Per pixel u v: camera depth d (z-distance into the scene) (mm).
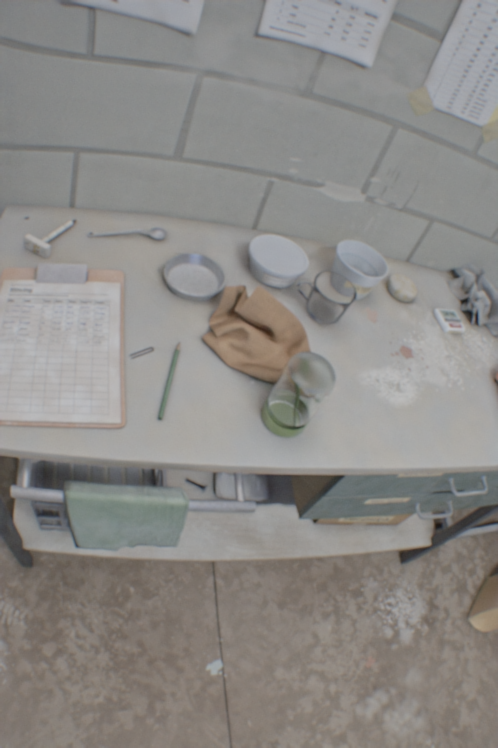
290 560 1509
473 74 716
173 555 1222
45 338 709
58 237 851
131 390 708
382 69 715
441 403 878
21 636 1113
